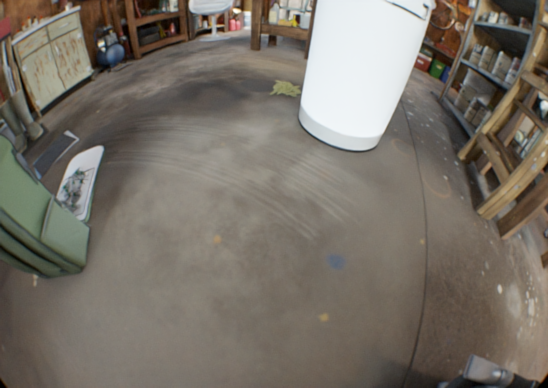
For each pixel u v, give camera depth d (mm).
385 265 367
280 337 273
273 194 475
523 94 259
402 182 540
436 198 508
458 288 309
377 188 514
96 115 713
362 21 313
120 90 908
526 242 366
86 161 481
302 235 409
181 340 249
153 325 255
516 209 340
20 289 162
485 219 459
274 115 715
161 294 298
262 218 429
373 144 610
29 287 185
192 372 212
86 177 436
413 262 369
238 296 317
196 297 306
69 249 241
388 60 362
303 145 607
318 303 316
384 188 516
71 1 557
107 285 281
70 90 985
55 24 457
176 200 440
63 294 228
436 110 1108
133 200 425
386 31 307
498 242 388
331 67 446
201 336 260
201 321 278
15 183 126
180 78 971
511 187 325
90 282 272
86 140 578
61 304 210
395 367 216
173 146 566
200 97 794
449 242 401
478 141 534
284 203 460
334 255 382
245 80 946
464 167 658
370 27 315
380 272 357
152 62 1306
